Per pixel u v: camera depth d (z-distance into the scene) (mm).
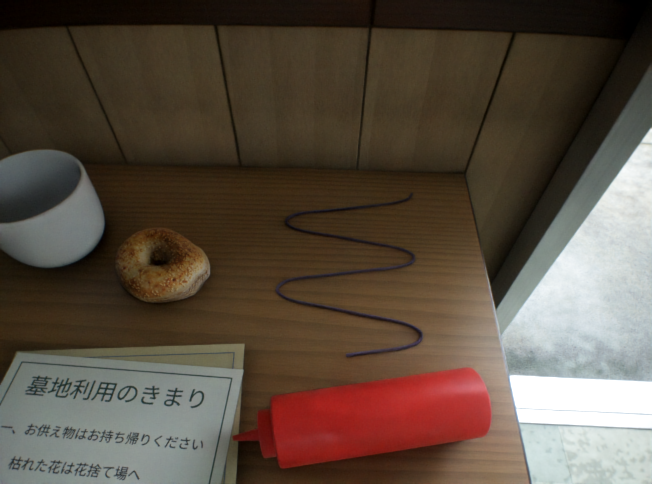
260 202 475
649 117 380
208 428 322
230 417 326
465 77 413
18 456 310
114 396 336
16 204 422
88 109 462
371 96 435
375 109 447
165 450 313
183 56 410
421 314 392
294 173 503
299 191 485
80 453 311
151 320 390
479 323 387
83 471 304
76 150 509
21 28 388
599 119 411
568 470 1029
